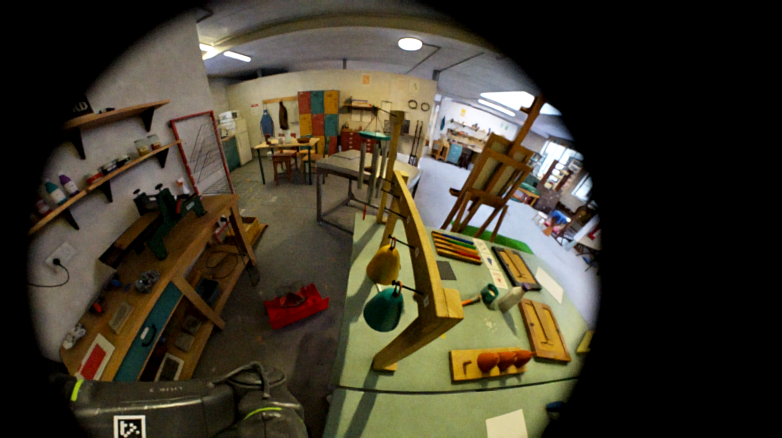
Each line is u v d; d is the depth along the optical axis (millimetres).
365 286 573
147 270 712
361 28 936
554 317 361
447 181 3448
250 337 1267
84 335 448
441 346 414
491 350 358
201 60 792
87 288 557
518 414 202
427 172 3745
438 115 4060
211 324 1167
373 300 237
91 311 528
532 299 456
